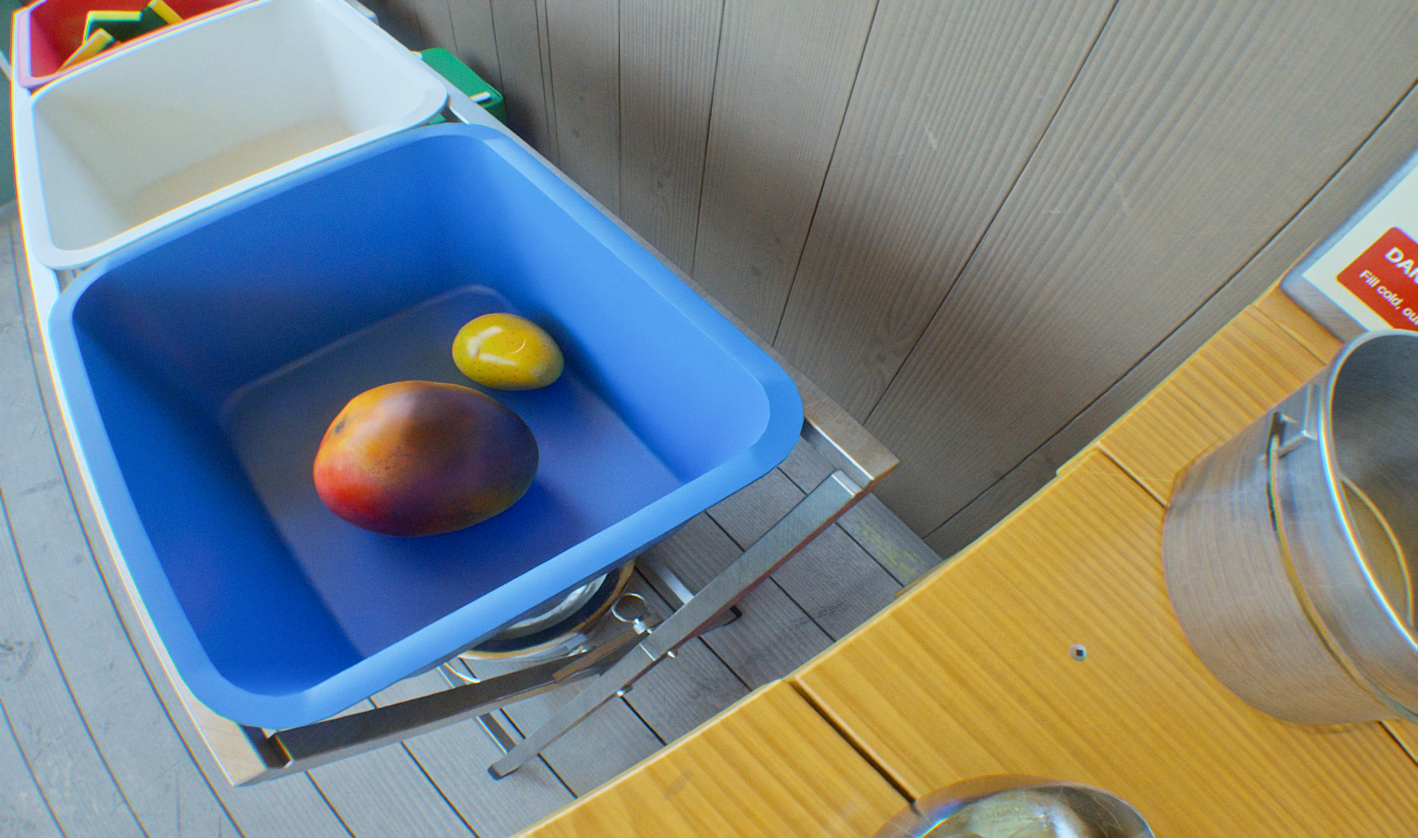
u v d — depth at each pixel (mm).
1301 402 175
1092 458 252
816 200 798
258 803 802
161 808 774
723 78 779
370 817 811
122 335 450
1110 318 580
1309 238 396
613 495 545
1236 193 422
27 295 1251
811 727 196
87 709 836
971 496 912
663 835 177
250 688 297
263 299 525
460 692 428
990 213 616
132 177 697
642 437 568
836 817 182
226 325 520
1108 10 407
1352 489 249
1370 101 308
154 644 299
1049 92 490
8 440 1064
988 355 734
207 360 530
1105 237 535
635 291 452
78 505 1013
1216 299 484
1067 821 170
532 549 517
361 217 527
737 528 1083
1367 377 208
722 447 469
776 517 1096
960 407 824
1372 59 291
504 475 465
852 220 772
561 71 1053
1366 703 153
